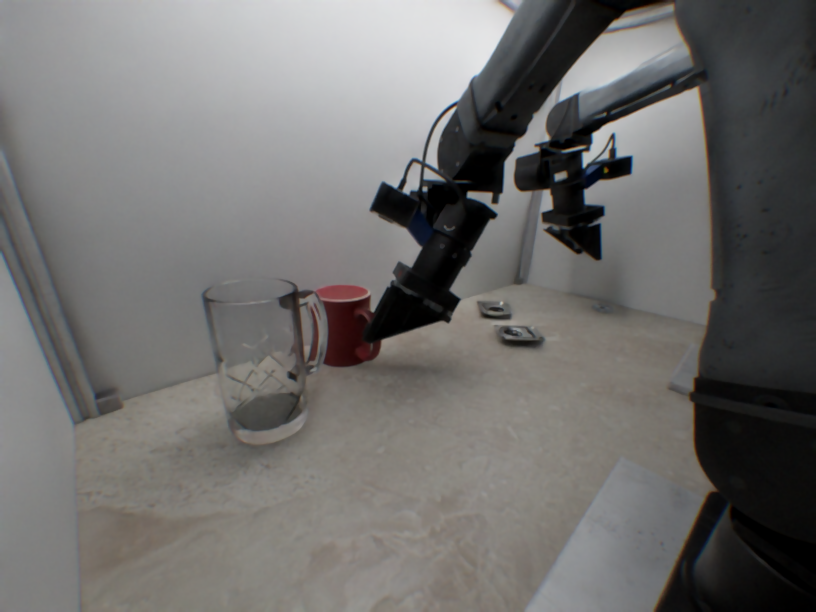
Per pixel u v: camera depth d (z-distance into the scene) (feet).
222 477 0.930
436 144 1.909
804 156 0.434
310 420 1.169
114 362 1.180
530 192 2.768
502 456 1.046
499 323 2.105
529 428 1.176
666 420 1.250
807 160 0.432
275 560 0.731
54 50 0.891
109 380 1.185
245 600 0.659
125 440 1.045
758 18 0.453
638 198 2.321
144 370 1.250
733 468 0.540
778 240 0.465
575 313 2.343
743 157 0.487
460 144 1.151
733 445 0.536
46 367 0.978
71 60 0.915
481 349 1.749
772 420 0.487
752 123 0.474
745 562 0.538
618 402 1.347
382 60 1.534
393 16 1.508
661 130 2.150
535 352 1.741
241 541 0.767
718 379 0.537
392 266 1.954
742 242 0.500
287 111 1.324
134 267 1.140
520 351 1.745
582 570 0.699
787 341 0.461
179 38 1.049
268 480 0.926
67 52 0.906
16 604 0.420
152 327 1.227
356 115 1.527
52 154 0.941
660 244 2.291
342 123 1.493
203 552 0.741
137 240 1.124
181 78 1.080
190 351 1.340
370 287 1.886
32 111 0.895
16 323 0.816
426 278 1.291
